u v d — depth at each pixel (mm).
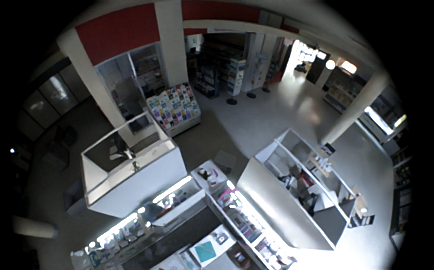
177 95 3200
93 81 1731
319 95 5912
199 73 4473
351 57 3438
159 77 4217
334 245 965
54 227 2278
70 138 3666
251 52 3598
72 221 2565
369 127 4787
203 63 4034
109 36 1299
